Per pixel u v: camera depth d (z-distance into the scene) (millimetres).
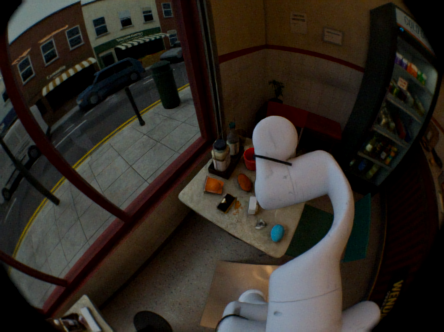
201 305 726
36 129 259
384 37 288
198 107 1039
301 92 1561
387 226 595
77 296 331
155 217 922
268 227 566
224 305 401
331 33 841
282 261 923
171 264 1024
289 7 917
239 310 228
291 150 196
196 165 1136
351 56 854
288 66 1448
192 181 805
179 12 566
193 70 829
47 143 315
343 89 1156
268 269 505
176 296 791
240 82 1238
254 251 1045
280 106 1144
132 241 784
